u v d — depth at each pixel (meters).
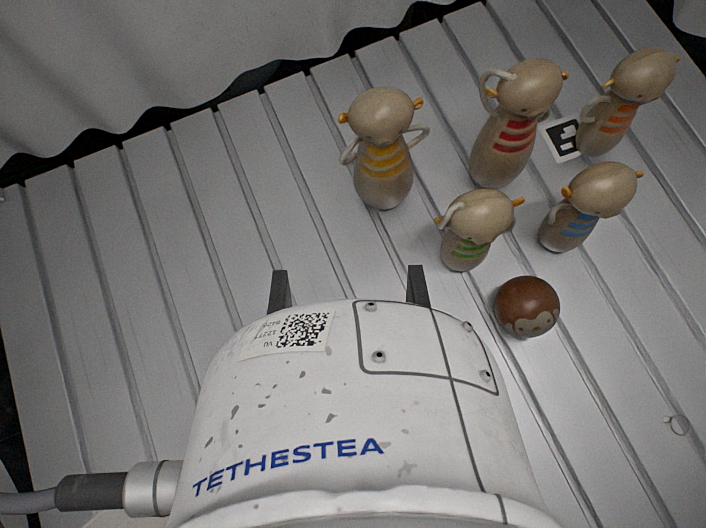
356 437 0.087
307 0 0.527
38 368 0.519
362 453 0.084
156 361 0.514
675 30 1.552
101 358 0.518
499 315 0.471
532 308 0.448
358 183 0.496
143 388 0.507
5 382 1.341
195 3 0.497
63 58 0.481
